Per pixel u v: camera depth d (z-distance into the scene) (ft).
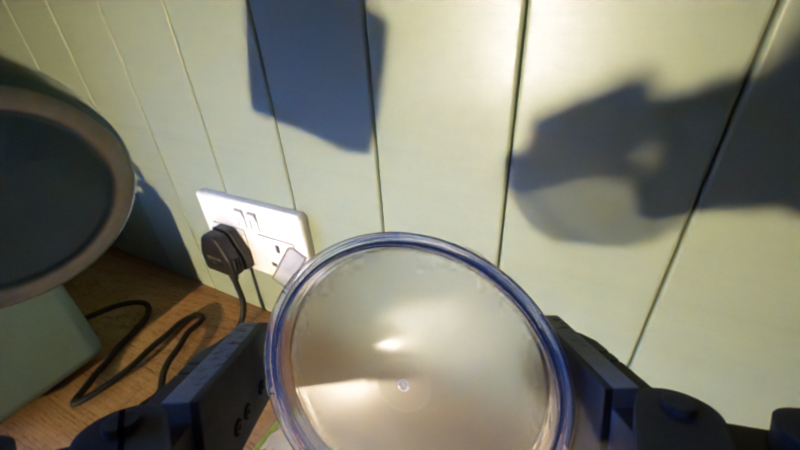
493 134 0.691
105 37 1.115
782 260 0.570
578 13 0.543
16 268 0.384
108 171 0.421
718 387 0.721
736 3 0.463
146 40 1.032
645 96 0.553
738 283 0.615
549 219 0.720
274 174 1.048
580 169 0.647
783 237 0.556
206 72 0.979
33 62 1.404
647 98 0.553
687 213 0.602
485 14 0.601
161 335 1.389
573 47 0.566
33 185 0.366
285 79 0.864
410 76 0.714
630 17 0.517
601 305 0.756
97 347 1.255
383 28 0.693
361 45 0.731
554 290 0.792
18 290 0.389
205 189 1.242
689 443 0.170
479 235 0.816
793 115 0.487
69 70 1.307
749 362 0.669
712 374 0.714
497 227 0.784
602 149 0.615
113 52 1.132
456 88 0.682
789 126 0.494
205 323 1.434
